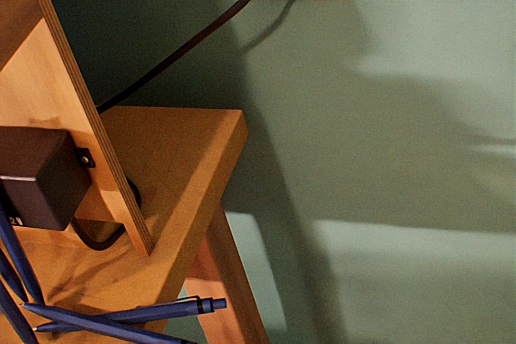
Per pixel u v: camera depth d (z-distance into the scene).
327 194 0.790
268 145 0.766
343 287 0.889
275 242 0.867
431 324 0.891
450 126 0.684
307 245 0.855
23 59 0.488
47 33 0.466
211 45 0.699
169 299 0.587
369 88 0.681
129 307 0.568
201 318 0.816
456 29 0.613
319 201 0.801
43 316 0.552
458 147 0.697
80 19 0.722
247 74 0.711
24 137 0.524
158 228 0.618
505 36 0.604
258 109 0.737
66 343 0.556
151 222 0.624
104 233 0.626
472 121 0.672
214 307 0.544
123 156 0.687
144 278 0.584
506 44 0.608
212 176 0.648
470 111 0.666
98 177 0.549
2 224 0.519
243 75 0.713
